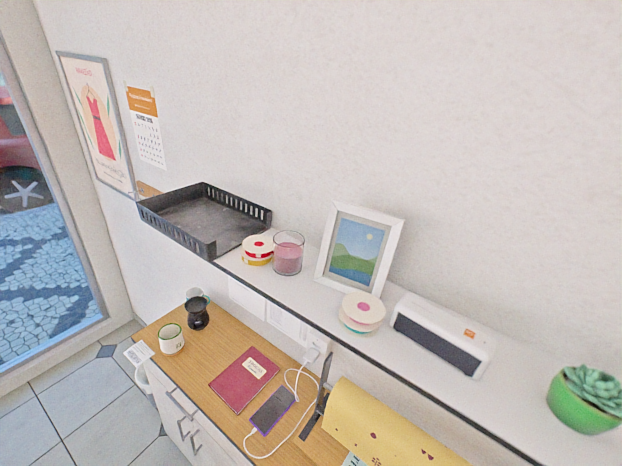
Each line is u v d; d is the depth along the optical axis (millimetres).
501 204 524
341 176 704
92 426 1670
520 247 532
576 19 394
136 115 1161
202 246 722
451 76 497
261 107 770
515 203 511
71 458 1541
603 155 426
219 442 1020
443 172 563
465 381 509
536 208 496
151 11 882
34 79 1398
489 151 505
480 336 511
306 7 600
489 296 599
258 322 1202
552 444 433
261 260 742
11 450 1556
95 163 1591
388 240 607
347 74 602
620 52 382
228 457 1023
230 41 748
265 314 1146
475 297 617
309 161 744
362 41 561
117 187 1535
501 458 734
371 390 937
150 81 1020
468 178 540
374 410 754
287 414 961
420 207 616
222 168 964
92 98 1317
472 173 533
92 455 1555
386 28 528
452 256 614
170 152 1116
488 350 487
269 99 745
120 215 1686
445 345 515
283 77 696
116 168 1451
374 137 619
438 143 549
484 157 513
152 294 1877
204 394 997
